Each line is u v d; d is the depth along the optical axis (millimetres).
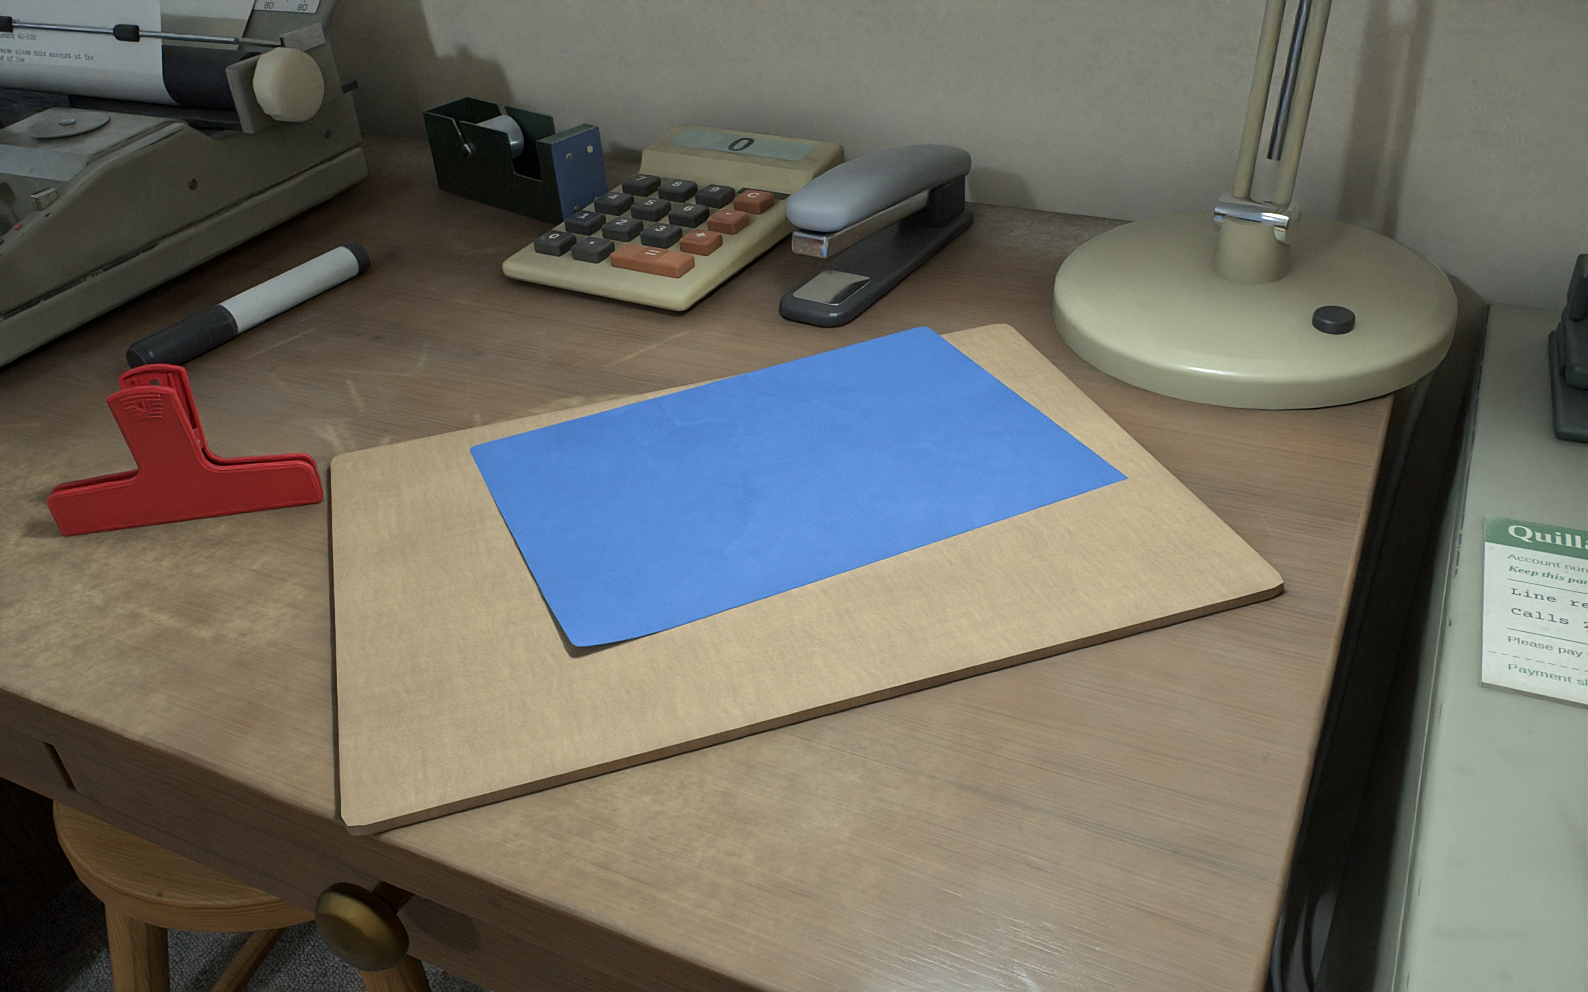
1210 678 394
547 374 586
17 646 443
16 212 673
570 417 544
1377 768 703
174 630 445
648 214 689
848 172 613
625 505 485
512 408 562
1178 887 331
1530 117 606
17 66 752
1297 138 543
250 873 511
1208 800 354
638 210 691
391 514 490
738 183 721
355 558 467
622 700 396
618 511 482
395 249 722
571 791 371
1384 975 378
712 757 379
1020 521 462
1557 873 351
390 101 912
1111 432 508
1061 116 705
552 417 545
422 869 358
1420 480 720
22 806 1119
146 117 685
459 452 525
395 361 606
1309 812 809
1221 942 316
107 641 442
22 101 740
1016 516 464
